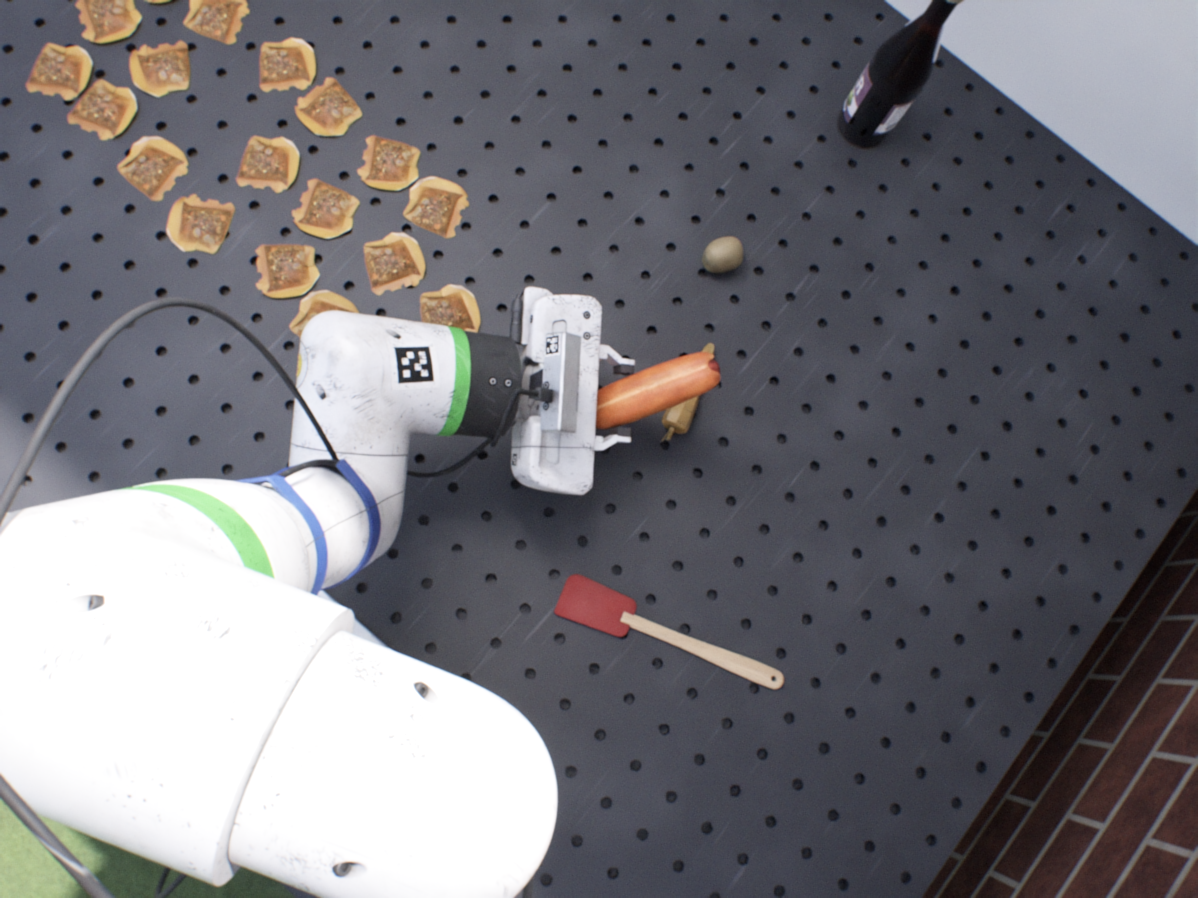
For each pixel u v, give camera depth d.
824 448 1.079
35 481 0.991
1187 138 1.074
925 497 1.078
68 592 0.353
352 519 0.700
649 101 1.152
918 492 1.078
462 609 1.015
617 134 1.139
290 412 1.031
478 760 0.364
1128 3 0.997
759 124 1.160
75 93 1.085
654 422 1.067
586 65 1.155
